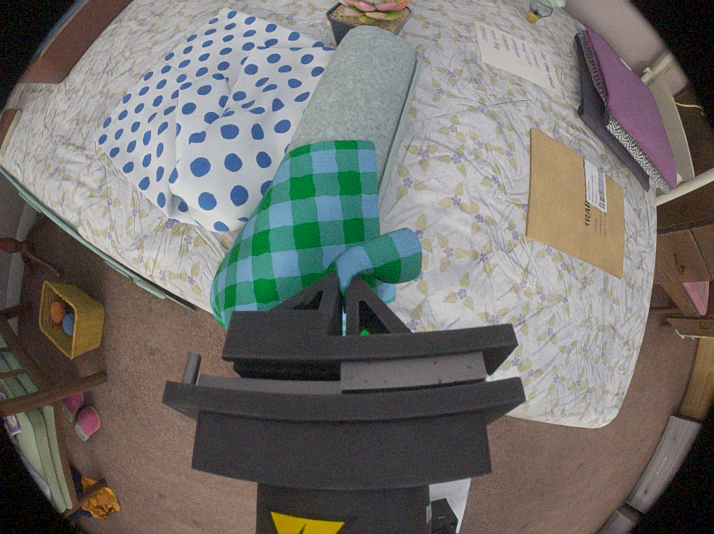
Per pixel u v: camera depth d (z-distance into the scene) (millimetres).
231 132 213
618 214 299
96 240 259
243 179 224
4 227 519
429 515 63
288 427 67
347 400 68
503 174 285
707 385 731
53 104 241
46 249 726
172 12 270
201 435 64
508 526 808
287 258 183
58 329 635
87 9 170
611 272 290
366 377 74
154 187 242
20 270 672
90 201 245
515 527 810
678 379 972
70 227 265
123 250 257
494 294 275
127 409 729
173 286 268
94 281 749
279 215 186
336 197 191
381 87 202
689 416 844
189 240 257
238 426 67
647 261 307
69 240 744
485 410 66
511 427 836
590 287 289
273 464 60
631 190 313
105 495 634
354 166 195
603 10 278
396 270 140
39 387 408
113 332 746
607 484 868
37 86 234
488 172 284
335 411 66
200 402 68
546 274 282
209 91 243
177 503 711
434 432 64
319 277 139
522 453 834
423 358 77
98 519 618
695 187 228
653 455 922
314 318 85
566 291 284
